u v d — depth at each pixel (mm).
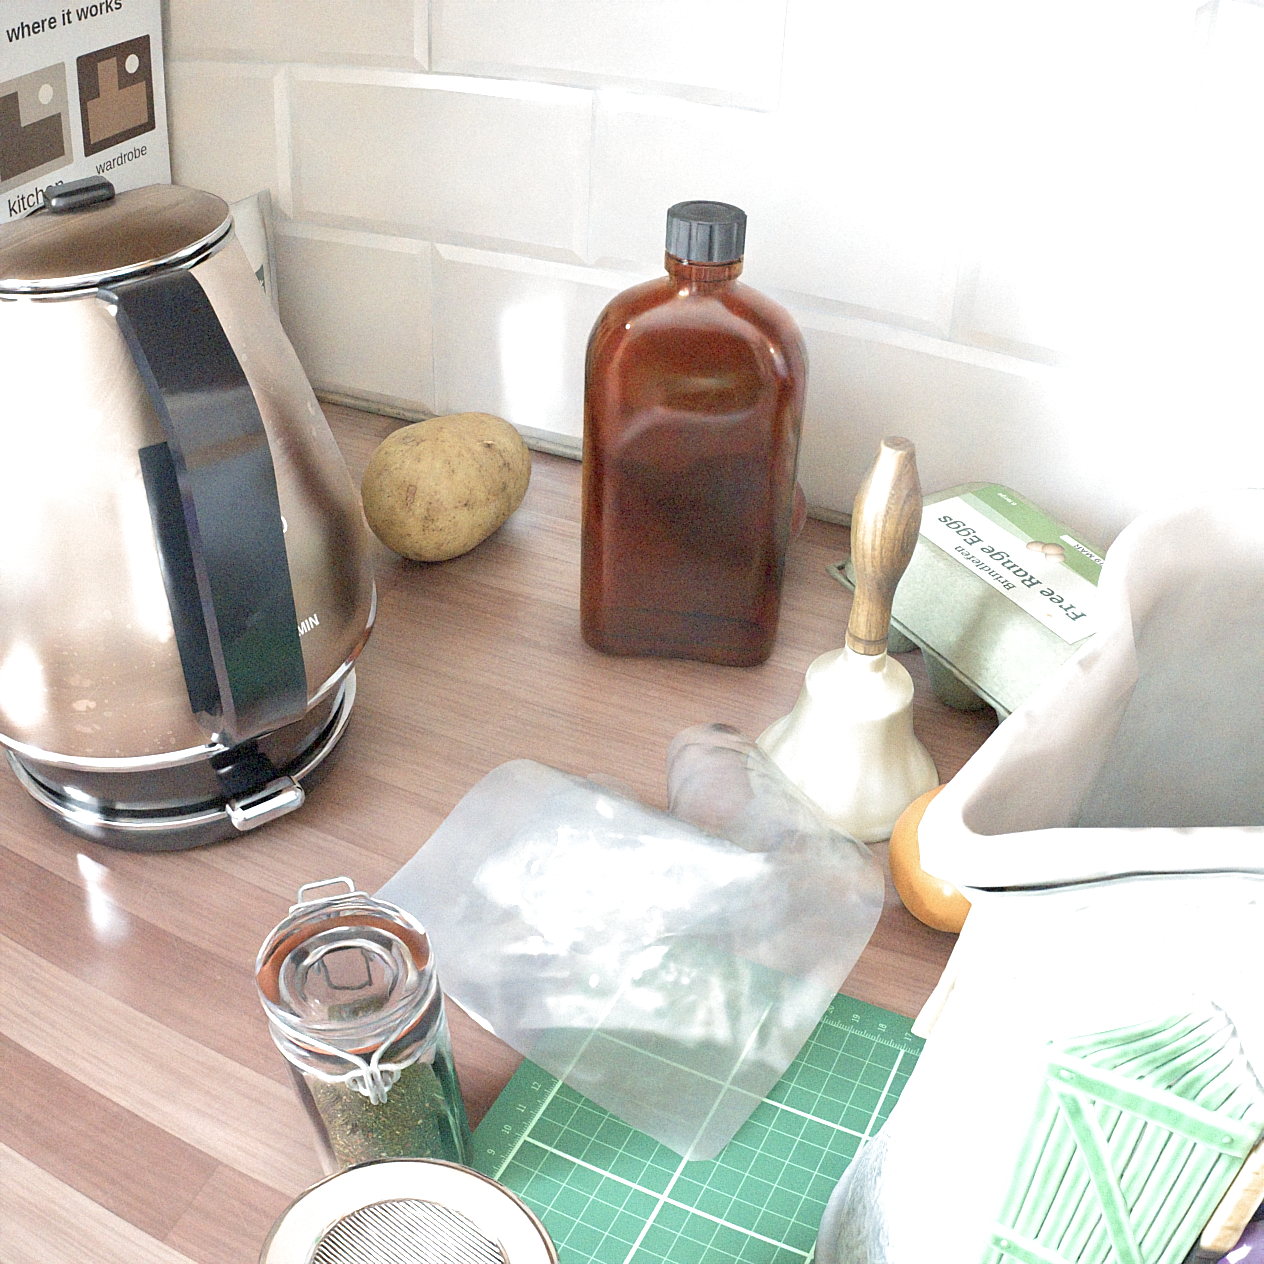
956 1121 257
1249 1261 214
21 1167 365
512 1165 387
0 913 454
